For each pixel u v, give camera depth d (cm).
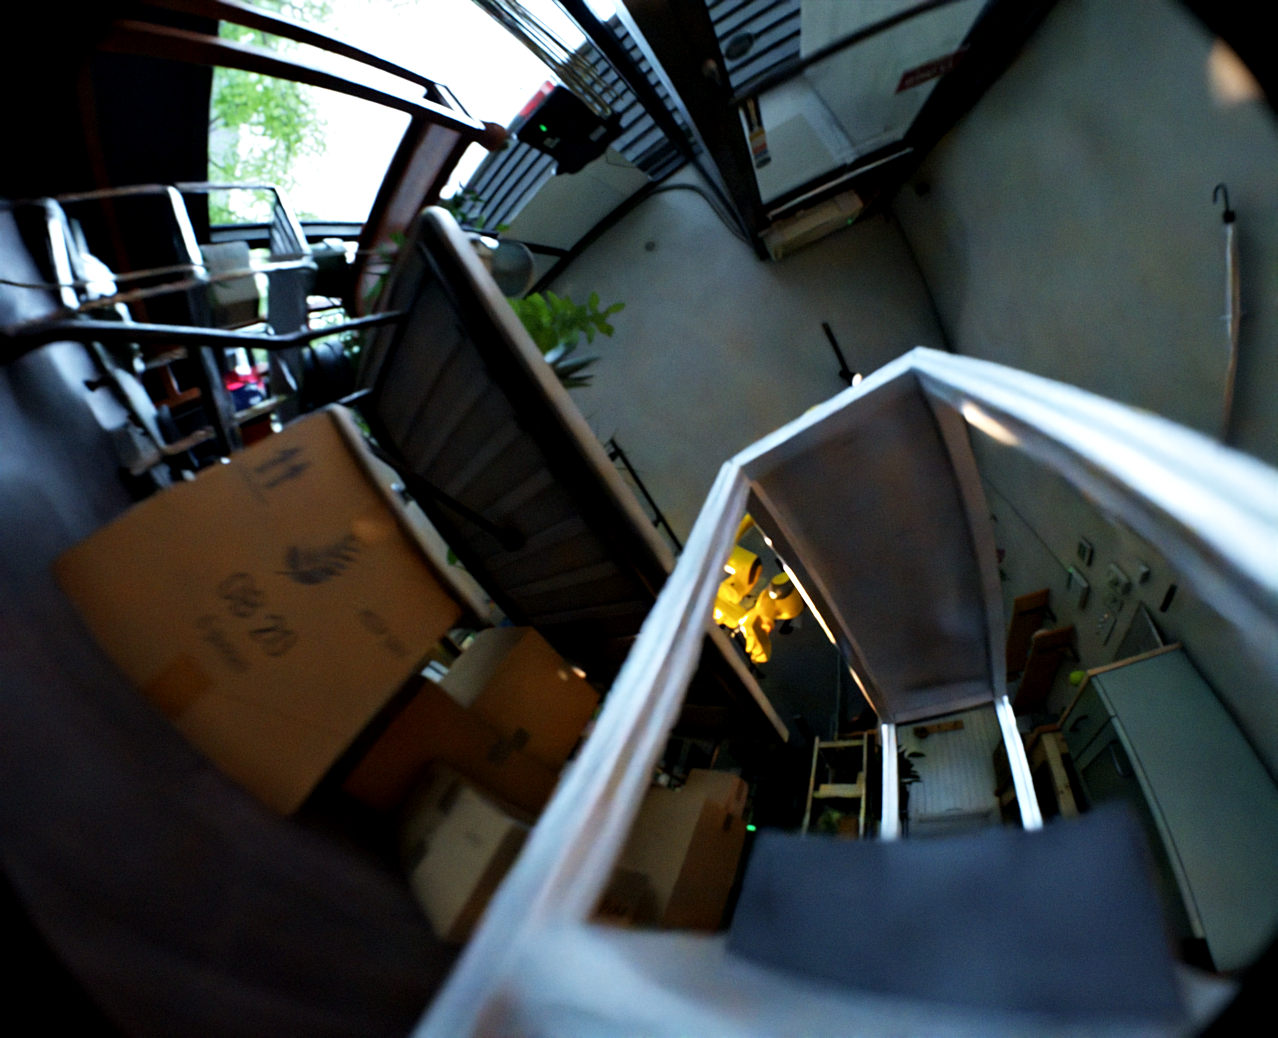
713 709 98.2
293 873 10.6
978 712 167.5
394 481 216.6
